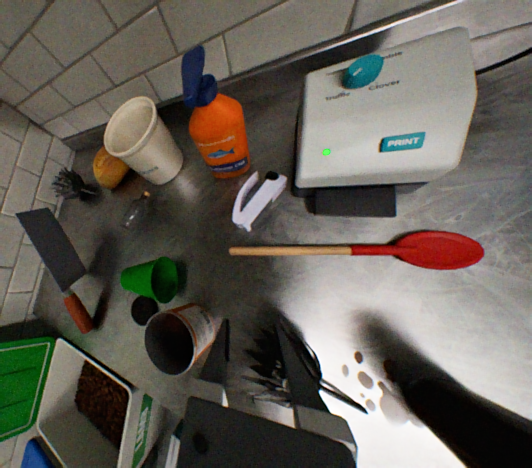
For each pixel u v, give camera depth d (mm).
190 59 184
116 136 396
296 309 266
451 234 204
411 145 181
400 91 185
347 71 201
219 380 117
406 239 220
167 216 421
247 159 318
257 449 76
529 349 172
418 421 193
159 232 422
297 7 244
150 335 276
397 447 197
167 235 409
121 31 308
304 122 226
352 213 232
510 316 181
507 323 181
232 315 306
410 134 180
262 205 289
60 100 482
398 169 192
